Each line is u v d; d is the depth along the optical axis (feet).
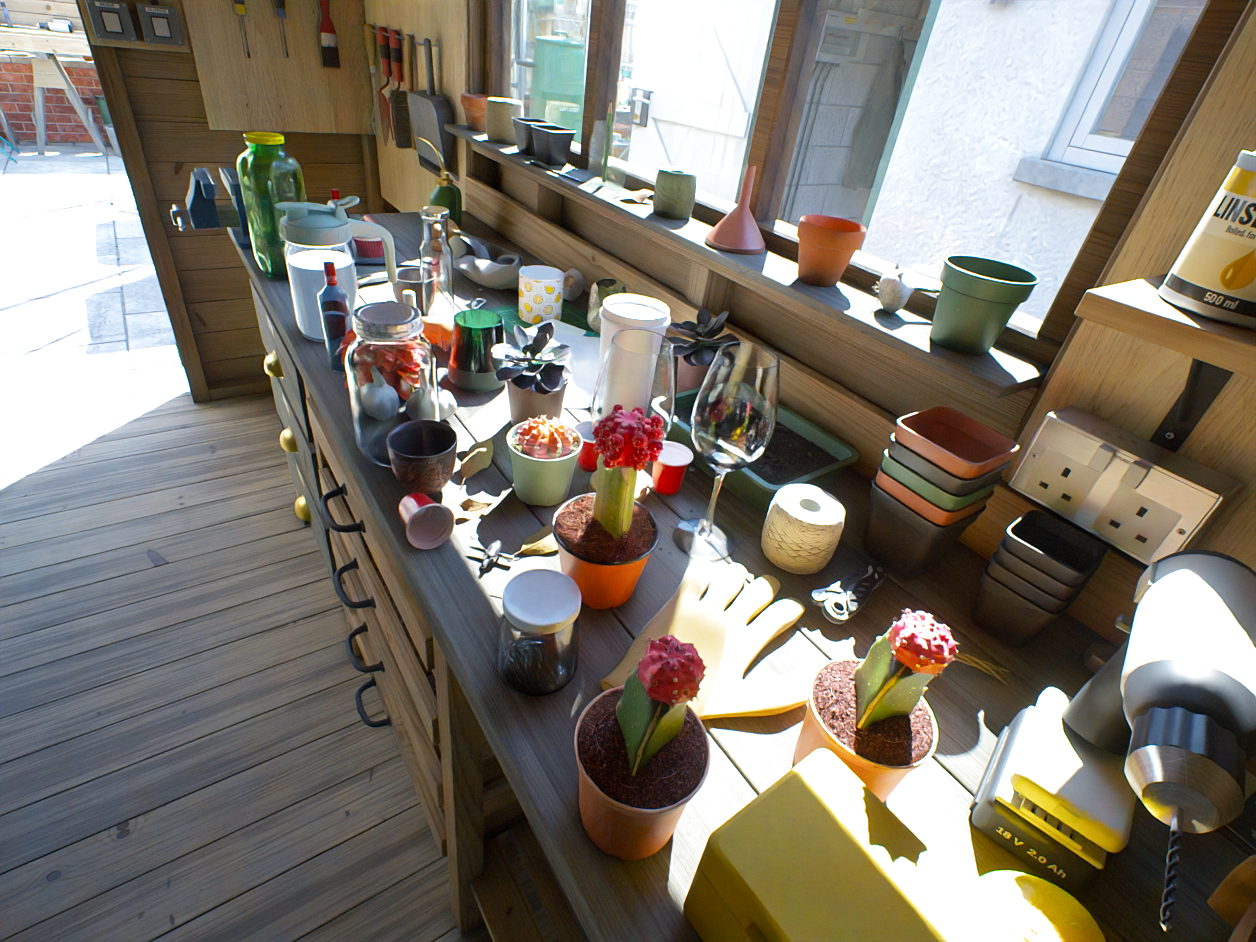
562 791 1.528
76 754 4.333
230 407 8.009
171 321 7.402
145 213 6.764
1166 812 0.940
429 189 6.496
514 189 5.551
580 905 1.368
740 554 2.311
